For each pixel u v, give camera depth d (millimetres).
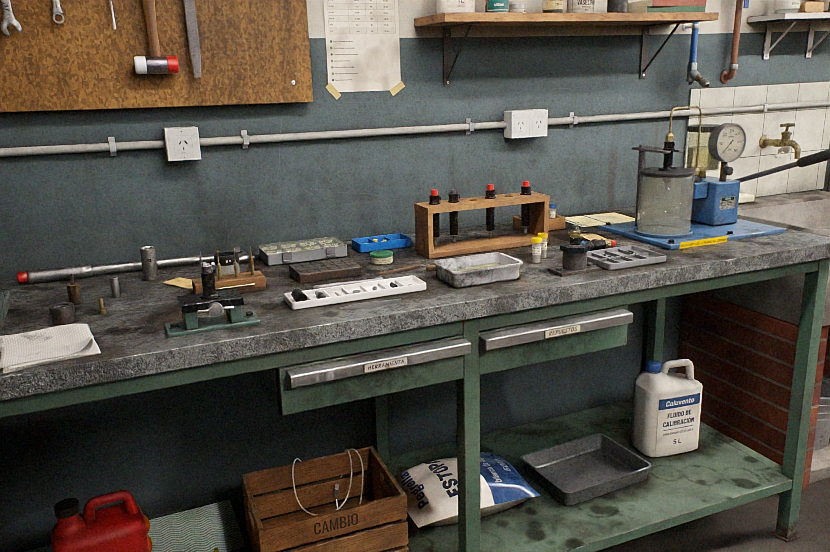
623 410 2576
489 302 1545
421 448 2388
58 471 1942
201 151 1891
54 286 1713
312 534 1735
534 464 2215
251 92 1870
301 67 1905
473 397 1611
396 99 2069
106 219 1840
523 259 1844
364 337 1470
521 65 2202
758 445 2457
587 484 2125
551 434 2419
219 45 1813
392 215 2149
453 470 2030
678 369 2755
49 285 1723
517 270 1661
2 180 1731
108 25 1708
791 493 2145
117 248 1866
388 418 2310
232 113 1900
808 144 2748
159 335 1370
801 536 2207
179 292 1639
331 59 1967
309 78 1920
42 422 1896
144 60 1713
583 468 2209
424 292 1591
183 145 1825
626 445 2339
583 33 2261
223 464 2123
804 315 2020
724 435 2394
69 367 1237
